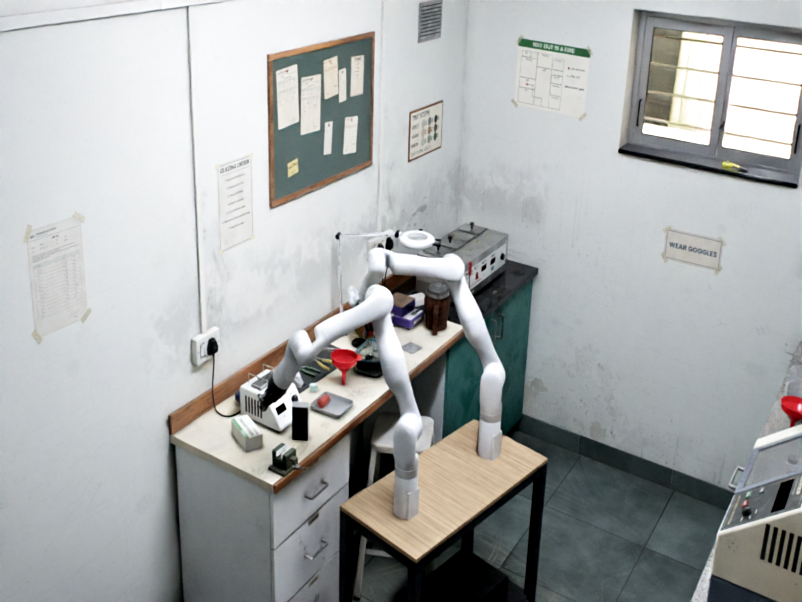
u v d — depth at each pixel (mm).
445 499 3501
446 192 5156
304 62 3779
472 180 5228
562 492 4942
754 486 2830
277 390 3251
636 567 4425
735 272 4524
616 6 4524
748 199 4402
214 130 3401
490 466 3708
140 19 2994
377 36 4241
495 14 4894
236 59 3433
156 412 3413
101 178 2977
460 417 4610
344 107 4094
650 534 4653
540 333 5230
